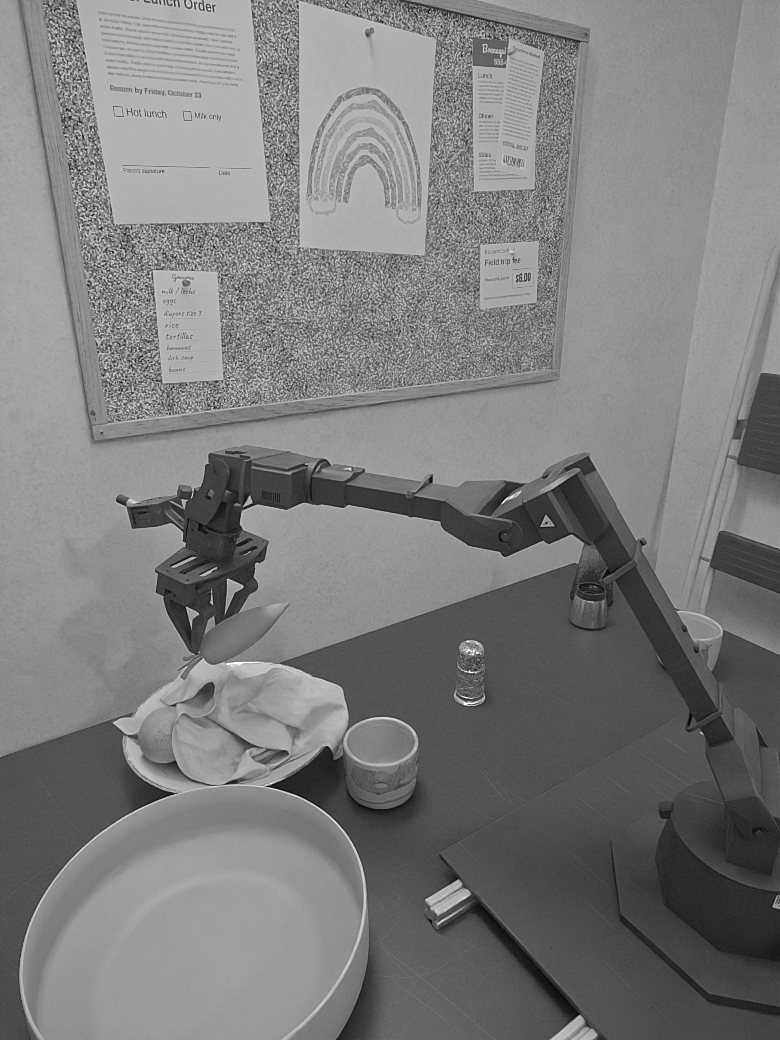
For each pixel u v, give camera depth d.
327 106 0.969
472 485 0.609
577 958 0.571
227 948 0.600
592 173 1.292
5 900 0.654
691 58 1.342
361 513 1.235
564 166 1.235
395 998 0.566
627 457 1.616
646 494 1.704
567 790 0.751
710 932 0.570
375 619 1.332
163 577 0.672
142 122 0.850
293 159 0.966
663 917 0.596
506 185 1.177
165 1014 0.548
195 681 0.884
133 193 0.868
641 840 0.675
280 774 0.736
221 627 0.756
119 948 0.601
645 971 0.560
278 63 0.917
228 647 0.750
